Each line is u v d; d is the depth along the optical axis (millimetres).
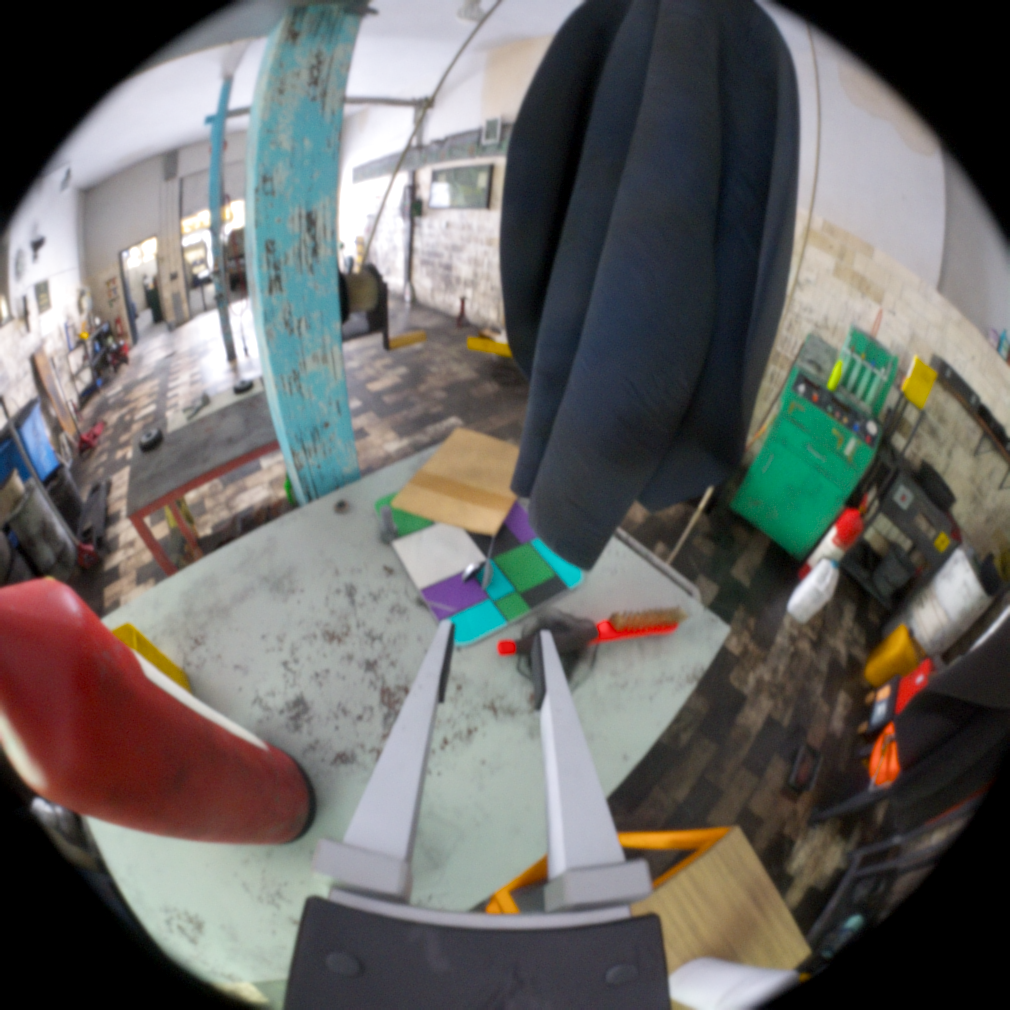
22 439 855
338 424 696
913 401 1055
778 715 1220
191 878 150
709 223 176
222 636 460
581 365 267
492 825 336
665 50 87
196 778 138
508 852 309
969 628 840
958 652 957
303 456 675
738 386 295
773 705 1262
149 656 300
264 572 562
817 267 1504
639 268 202
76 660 77
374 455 2286
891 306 1177
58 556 1059
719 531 2082
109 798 56
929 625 1044
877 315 1196
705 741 1174
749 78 94
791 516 1824
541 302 336
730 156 172
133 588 1306
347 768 366
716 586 1774
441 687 114
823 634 1533
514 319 315
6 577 484
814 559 1700
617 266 212
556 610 579
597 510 328
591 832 64
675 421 285
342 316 612
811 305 1685
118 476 1877
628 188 178
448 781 375
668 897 251
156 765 106
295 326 518
